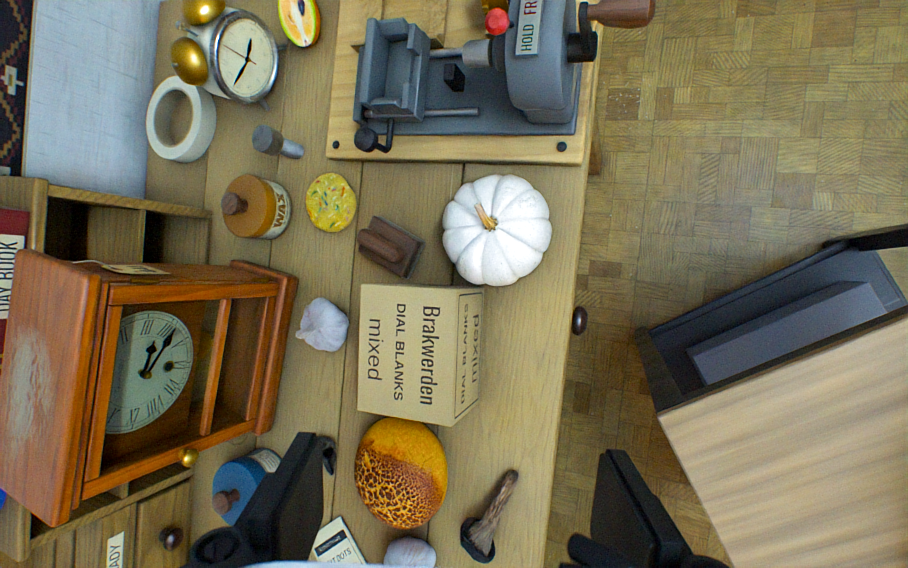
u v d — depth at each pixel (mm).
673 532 107
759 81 1024
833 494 372
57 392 350
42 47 557
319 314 523
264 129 521
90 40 607
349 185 554
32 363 362
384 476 460
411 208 524
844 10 965
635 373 1126
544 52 340
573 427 1182
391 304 433
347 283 556
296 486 120
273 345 558
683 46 1081
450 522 508
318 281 572
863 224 957
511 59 351
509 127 457
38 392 359
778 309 882
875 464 362
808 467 378
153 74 693
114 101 644
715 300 946
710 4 1059
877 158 947
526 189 425
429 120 489
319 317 520
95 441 380
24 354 365
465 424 501
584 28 326
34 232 438
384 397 436
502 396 486
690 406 411
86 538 545
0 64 521
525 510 477
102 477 393
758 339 818
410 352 426
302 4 544
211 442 503
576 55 365
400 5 510
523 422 477
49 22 561
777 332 807
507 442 484
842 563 370
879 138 945
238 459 562
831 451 372
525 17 337
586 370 1169
